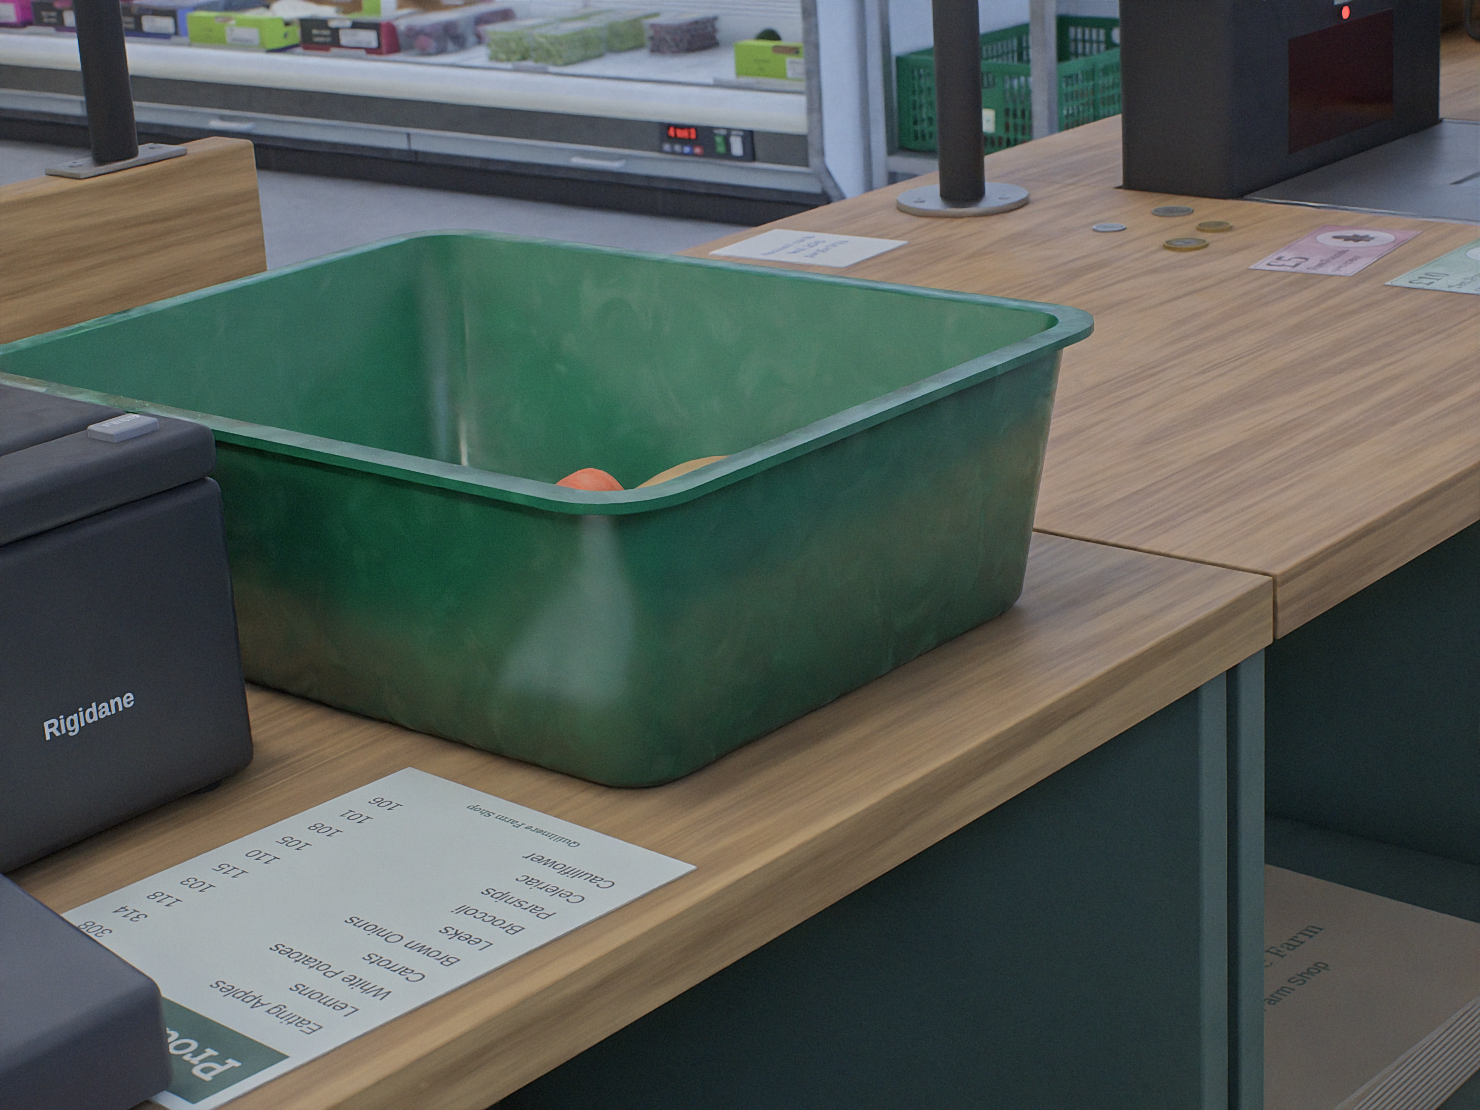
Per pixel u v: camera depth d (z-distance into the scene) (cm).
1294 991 162.5
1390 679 188.8
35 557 96.0
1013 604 117.6
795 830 98.5
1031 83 566.2
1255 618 119.4
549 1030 89.1
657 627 99.1
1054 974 130.9
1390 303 162.2
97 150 146.0
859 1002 139.7
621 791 102.6
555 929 92.0
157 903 95.7
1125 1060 129.5
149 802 101.6
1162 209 188.6
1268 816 197.9
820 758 104.4
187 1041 86.2
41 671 97.0
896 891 135.9
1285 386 147.3
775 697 105.7
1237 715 124.0
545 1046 89.1
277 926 93.4
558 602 99.7
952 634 114.2
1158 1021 127.6
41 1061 78.9
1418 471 132.4
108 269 145.9
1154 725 123.0
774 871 96.7
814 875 98.4
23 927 83.4
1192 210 187.8
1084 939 129.1
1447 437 137.2
